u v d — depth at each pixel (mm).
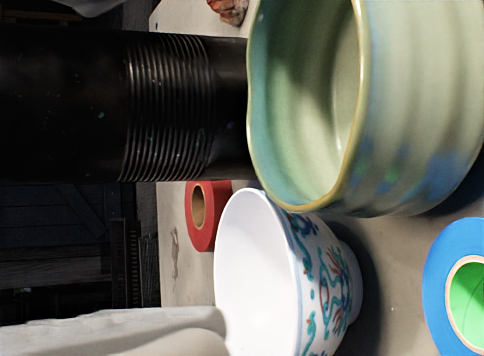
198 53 396
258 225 417
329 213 284
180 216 711
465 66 243
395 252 342
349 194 260
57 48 363
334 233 401
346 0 331
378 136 240
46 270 4472
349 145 239
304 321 320
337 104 356
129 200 4686
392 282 345
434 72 238
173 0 723
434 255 283
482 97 246
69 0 68
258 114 336
